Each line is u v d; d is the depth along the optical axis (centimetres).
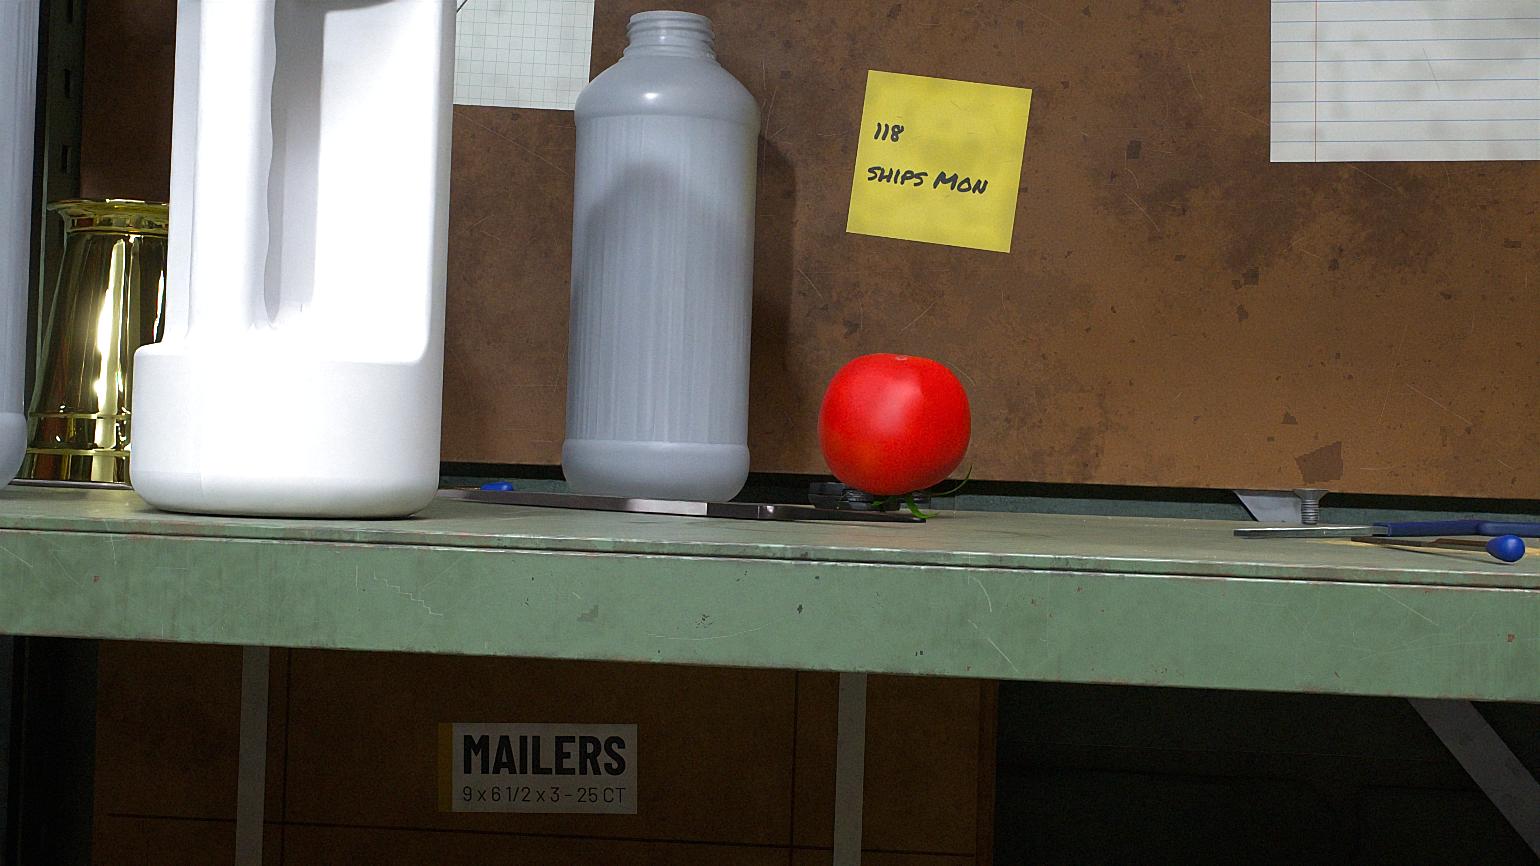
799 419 92.7
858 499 83.6
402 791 85.2
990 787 84.9
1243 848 92.2
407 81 55.1
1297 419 90.4
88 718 96.6
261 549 49.3
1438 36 90.0
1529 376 89.4
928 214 92.2
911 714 83.9
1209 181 91.0
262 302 53.1
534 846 84.8
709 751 84.4
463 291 94.4
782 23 93.1
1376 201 90.2
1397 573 46.5
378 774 85.3
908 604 47.7
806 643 47.9
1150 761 93.2
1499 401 89.5
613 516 65.3
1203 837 92.4
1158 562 47.1
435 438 55.9
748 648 48.0
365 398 53.0
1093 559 47.2
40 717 94.6
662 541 48.3
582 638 48.4
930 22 92.4
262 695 85.5
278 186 55.7
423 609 48.9
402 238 55.1
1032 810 93.2
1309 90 90.5
